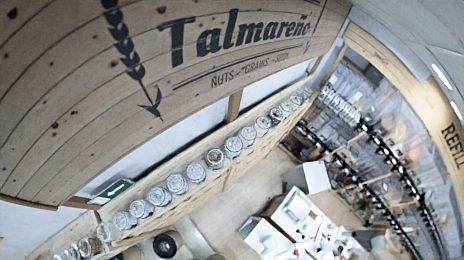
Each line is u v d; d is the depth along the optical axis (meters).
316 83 1.989
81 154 0.323
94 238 0.575
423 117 0.576
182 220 2.061
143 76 0.320
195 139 1.053
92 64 0.200
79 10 0.103
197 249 1.848
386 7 0.163
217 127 1.140
